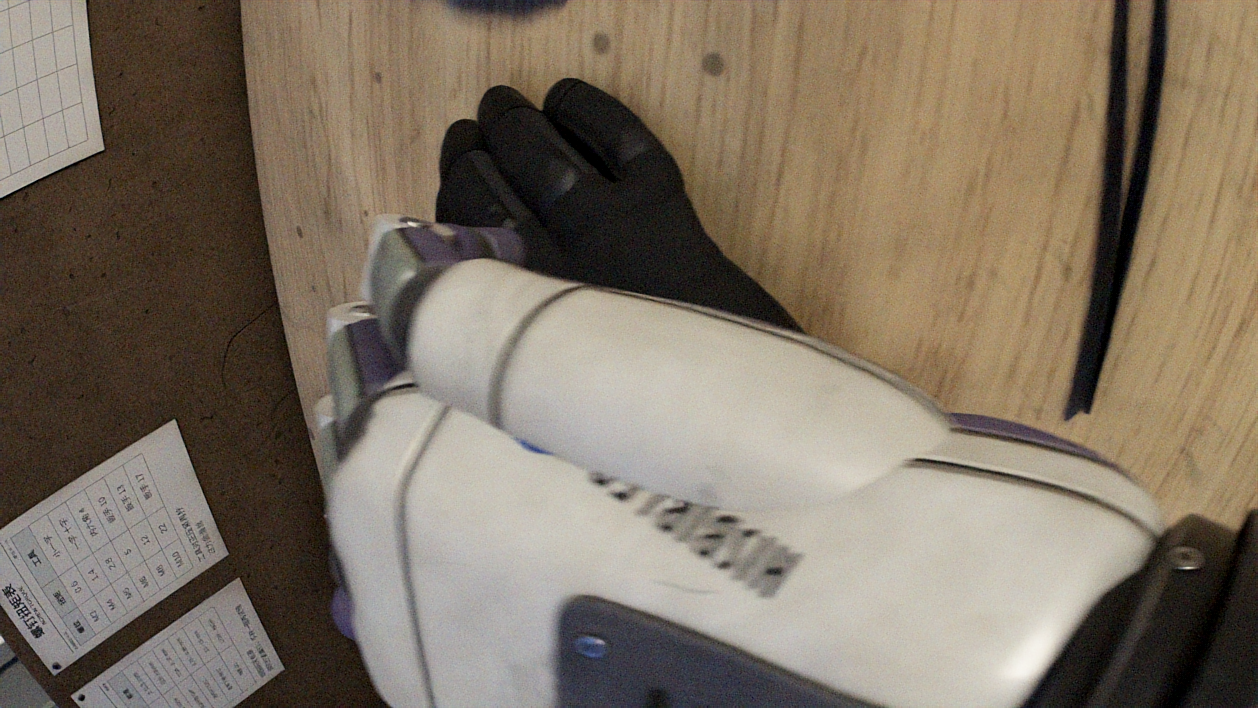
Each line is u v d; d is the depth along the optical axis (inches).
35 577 16.14
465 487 3.28
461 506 3.26
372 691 32.50
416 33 12.43
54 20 11.81
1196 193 6.18
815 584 2.60
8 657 19.59
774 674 2.55
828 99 8.61
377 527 3.55
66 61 12.61
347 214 16.40
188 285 18.38
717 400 2.91
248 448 22.24
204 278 18.75
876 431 2.76
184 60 15.49
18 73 11.60
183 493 20.41
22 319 14.14
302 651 27.54
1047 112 6.98
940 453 2.71
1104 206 7.00
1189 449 7.32
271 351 21.75
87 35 12.78
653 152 9.77
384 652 3.97
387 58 13.21
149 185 16.17
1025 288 8.07
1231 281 6.25
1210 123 5.74
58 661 17.32
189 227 17.72
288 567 25.48
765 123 9.31
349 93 14.43
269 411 22.50
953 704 2.24
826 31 8.19
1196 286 6.59
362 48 13.55
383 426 3.63
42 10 11.40
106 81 13.86
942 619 2.36
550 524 3.10
